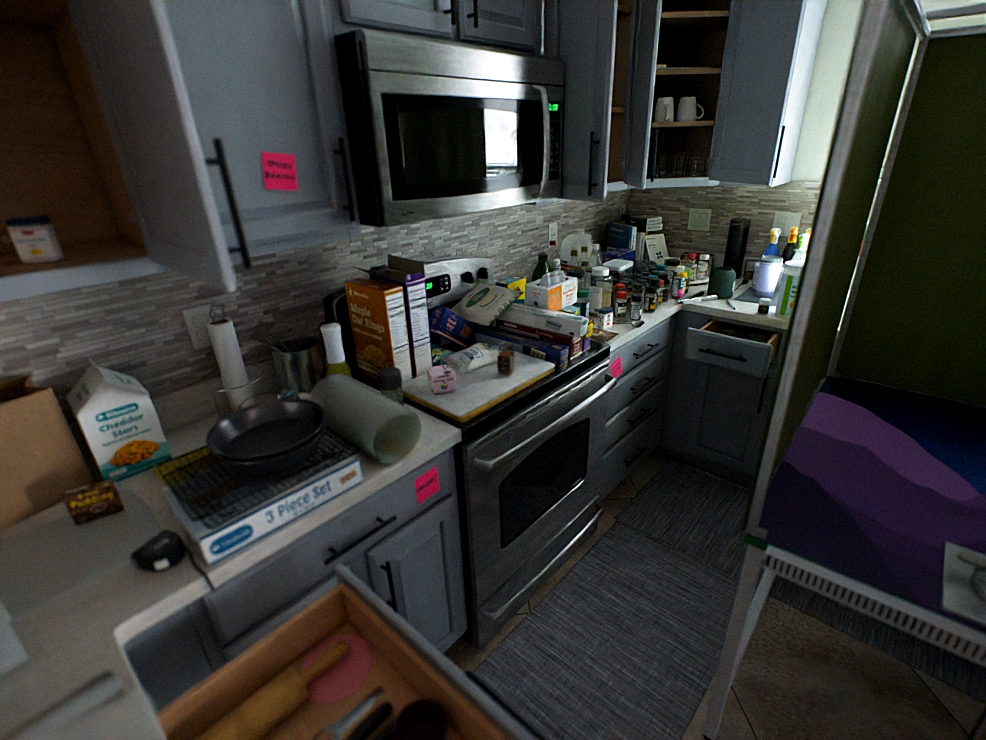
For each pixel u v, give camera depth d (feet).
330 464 3.596
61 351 3.828
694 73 7.047
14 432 3.315
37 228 3.060
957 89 4.631
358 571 4.046
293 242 3.959
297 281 5.089
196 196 2.369
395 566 4.291
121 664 2.458
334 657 2.914
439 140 4.355
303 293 5.175
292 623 2.935
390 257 5.280
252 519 3.135
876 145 4.383
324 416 3.646
